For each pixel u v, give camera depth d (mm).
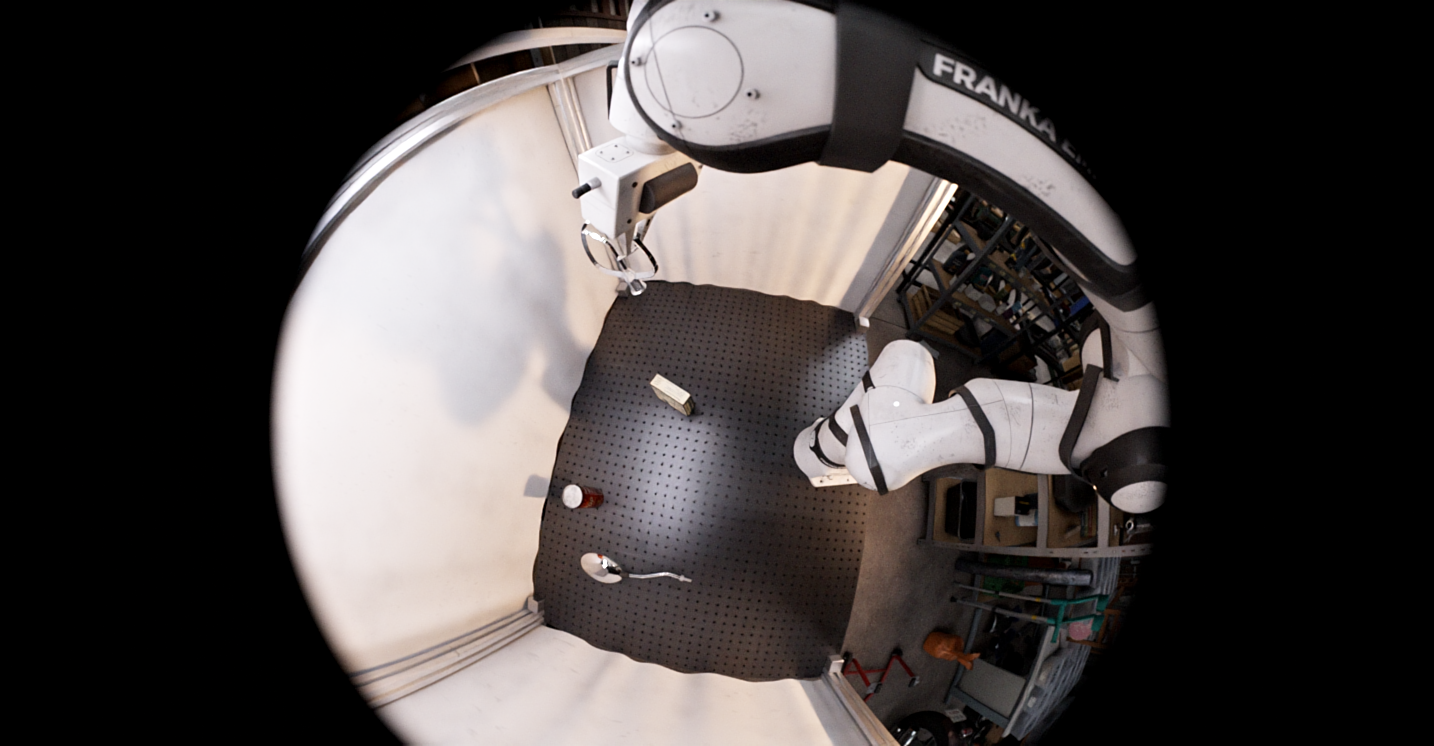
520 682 254
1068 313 729
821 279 709
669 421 677
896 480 271
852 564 567
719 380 712
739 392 702
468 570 322
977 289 1093
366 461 135
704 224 589
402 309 161
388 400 170
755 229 582
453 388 297
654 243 673
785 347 746
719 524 602
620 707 303
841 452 447
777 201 483
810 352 743
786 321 776
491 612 359
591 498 544
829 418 484
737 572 568
